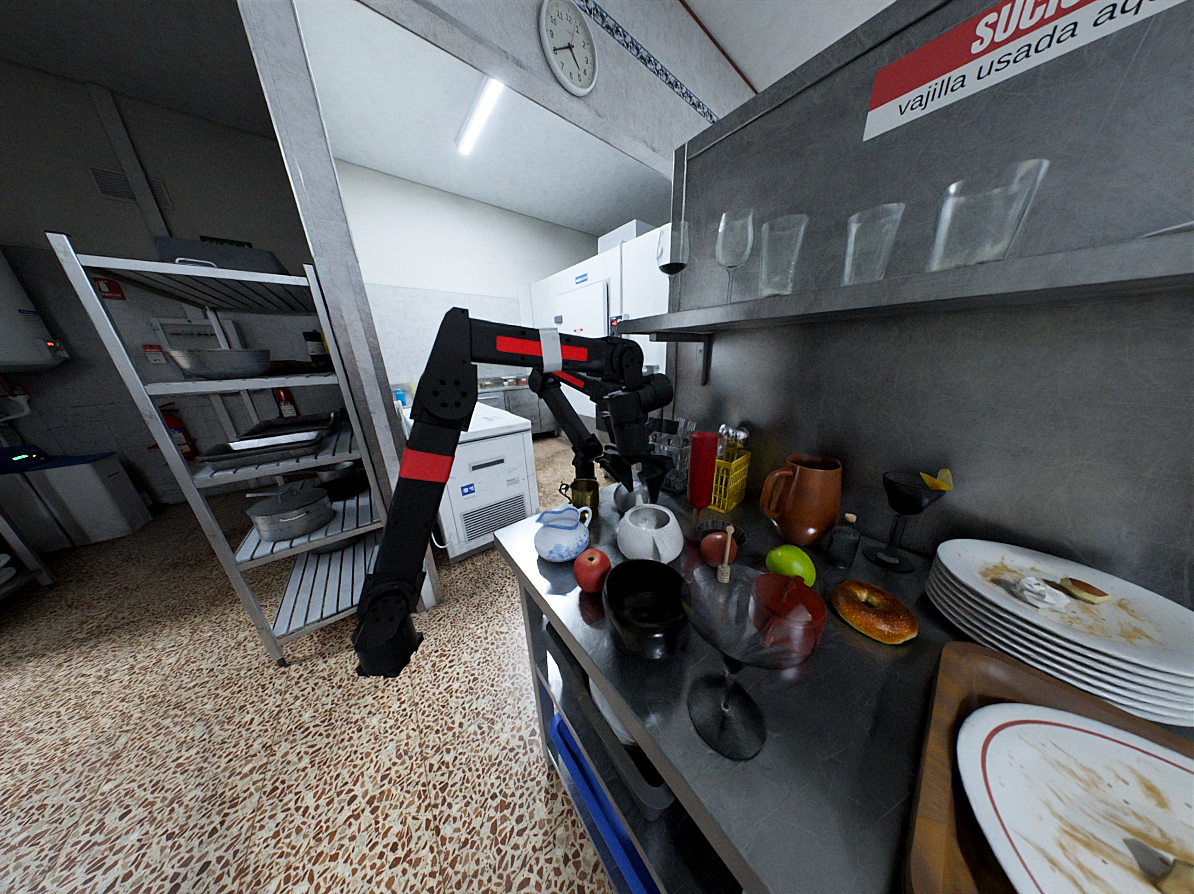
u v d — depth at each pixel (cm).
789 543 58.5
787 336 63.9
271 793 86.3
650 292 268.5
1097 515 39.9
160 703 110.0
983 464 46.6
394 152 280.6
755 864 22.0
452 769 90.3
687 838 46.5
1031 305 40.2
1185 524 35.5
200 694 112.7
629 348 41.7
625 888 61.1
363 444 122.9
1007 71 38.1
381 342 339.9
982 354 44.4
